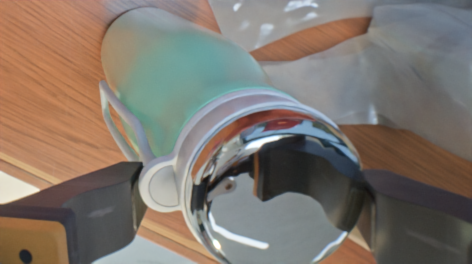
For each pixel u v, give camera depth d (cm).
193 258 37.5
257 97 12.1
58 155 34.0
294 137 10.5
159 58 17.3
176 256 102.4
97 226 12.2
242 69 15.1
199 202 11.0
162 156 13.2
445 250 9.3
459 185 38.1
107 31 30.6
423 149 36.8
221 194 10.7
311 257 11.4
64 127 33.4
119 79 20.2
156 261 102.3
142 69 17.7
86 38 31.8
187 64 15.9
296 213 10.9
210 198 10.8
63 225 7.9
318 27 33.2
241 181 10.6
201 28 19.7
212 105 12.6
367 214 11.2
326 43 33.6
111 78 23.1
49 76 32.3
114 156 34.4
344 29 33.5
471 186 38.3
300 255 11.3
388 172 12.0
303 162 10.6
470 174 37.9
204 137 11.5
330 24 33.3
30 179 34.2
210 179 10.8
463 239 8.8
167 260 102.5
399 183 11.1
